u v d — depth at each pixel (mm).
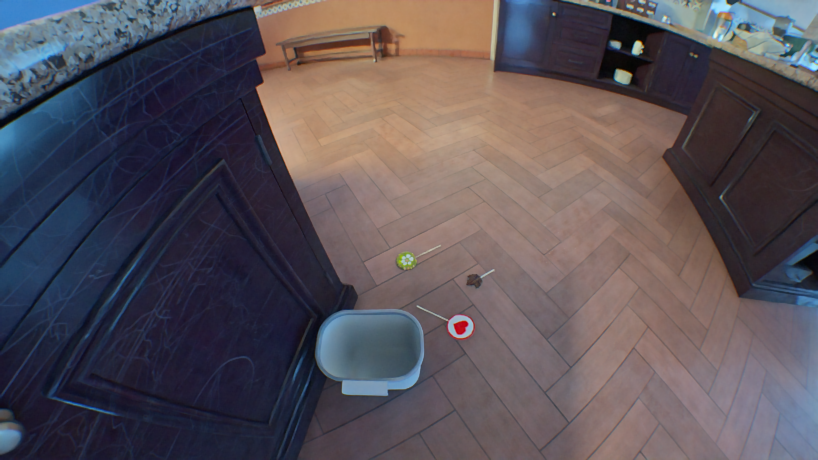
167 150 236
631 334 738
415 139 1620
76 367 136
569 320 810
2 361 76
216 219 343
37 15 279
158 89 195
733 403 469
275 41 3329
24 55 59
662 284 842
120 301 197
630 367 665
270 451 489
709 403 503
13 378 81
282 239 513
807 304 562
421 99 2068
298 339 609
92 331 156
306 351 627
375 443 616
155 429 223
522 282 927
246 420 410
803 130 415
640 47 1883
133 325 216
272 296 499
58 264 127
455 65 2781
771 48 514
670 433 490
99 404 149
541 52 2247
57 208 123
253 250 433
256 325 455
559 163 1400
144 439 202
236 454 377
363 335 728
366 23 2962
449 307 888
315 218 1211
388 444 613
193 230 304
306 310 627
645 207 1136
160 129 220
